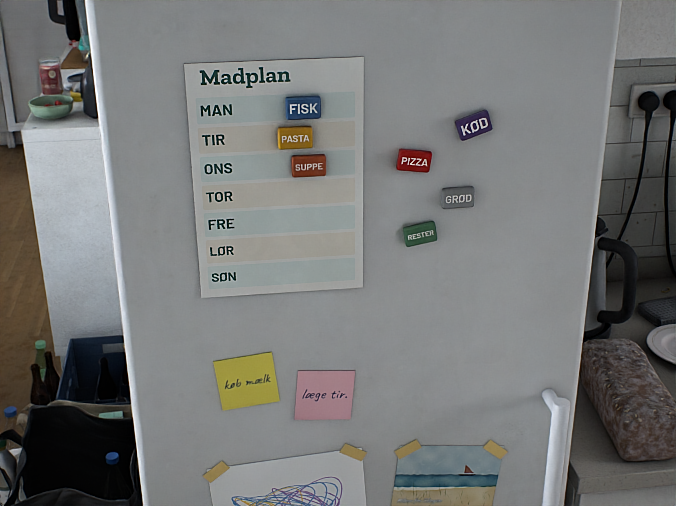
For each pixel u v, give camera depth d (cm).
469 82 111.4
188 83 107.1
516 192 118.0
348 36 107.4
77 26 380.8
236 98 108.5
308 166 112.0
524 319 125.8
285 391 125.8
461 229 119.2
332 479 132.5
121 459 253.1
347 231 117.1
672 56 145.1
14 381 334.4
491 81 111.7
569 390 131.5
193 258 116.3
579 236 121.7
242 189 113.2
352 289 120.8
